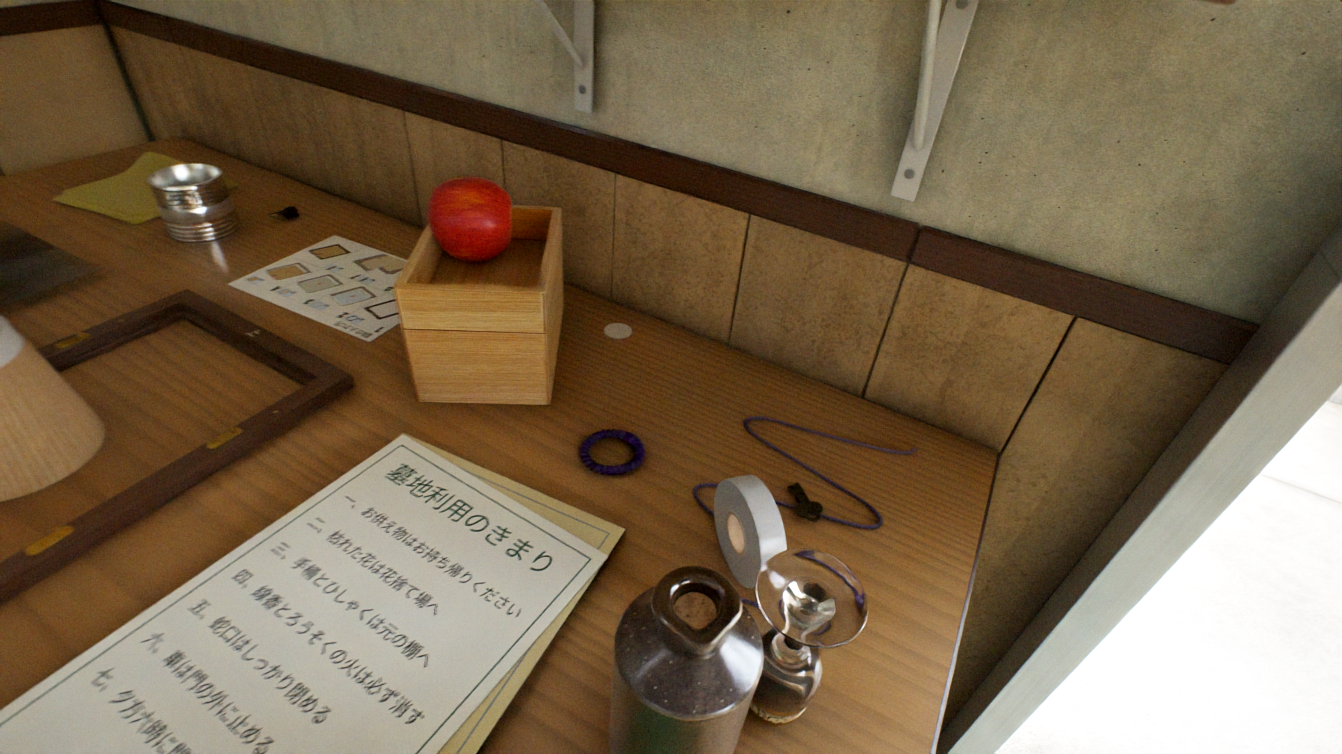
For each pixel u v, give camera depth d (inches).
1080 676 47.31
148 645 14.72
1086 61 16.85
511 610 16.34
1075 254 19.39
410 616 15.94
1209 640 50.72
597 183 26.71
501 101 27.08
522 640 15.74
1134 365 20.06
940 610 18.03
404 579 16.74
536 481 20.45
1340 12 14.09
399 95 29.35
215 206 29.74
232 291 27.24
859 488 21.51
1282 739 44.74
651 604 10.83
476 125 28.02
